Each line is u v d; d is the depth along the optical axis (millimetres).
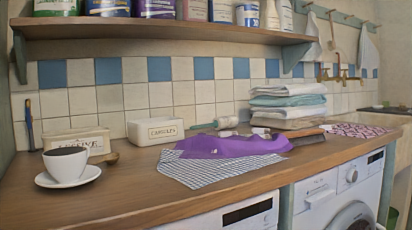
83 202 432
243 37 1111
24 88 813
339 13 1668
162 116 1092
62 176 492
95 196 460
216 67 1204
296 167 589
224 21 1029
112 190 490
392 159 976
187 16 956
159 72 1069
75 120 916
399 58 1902
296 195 692
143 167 635
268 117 1082
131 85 1014
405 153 1224
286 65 1397
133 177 564
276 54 1403
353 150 719
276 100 1058
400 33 1859
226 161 656
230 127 1146
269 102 1078
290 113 1007
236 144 748
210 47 1191
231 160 659
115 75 978
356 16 1827
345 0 1738
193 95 1156
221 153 710
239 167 606
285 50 1390
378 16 2000
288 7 1235
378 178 983
